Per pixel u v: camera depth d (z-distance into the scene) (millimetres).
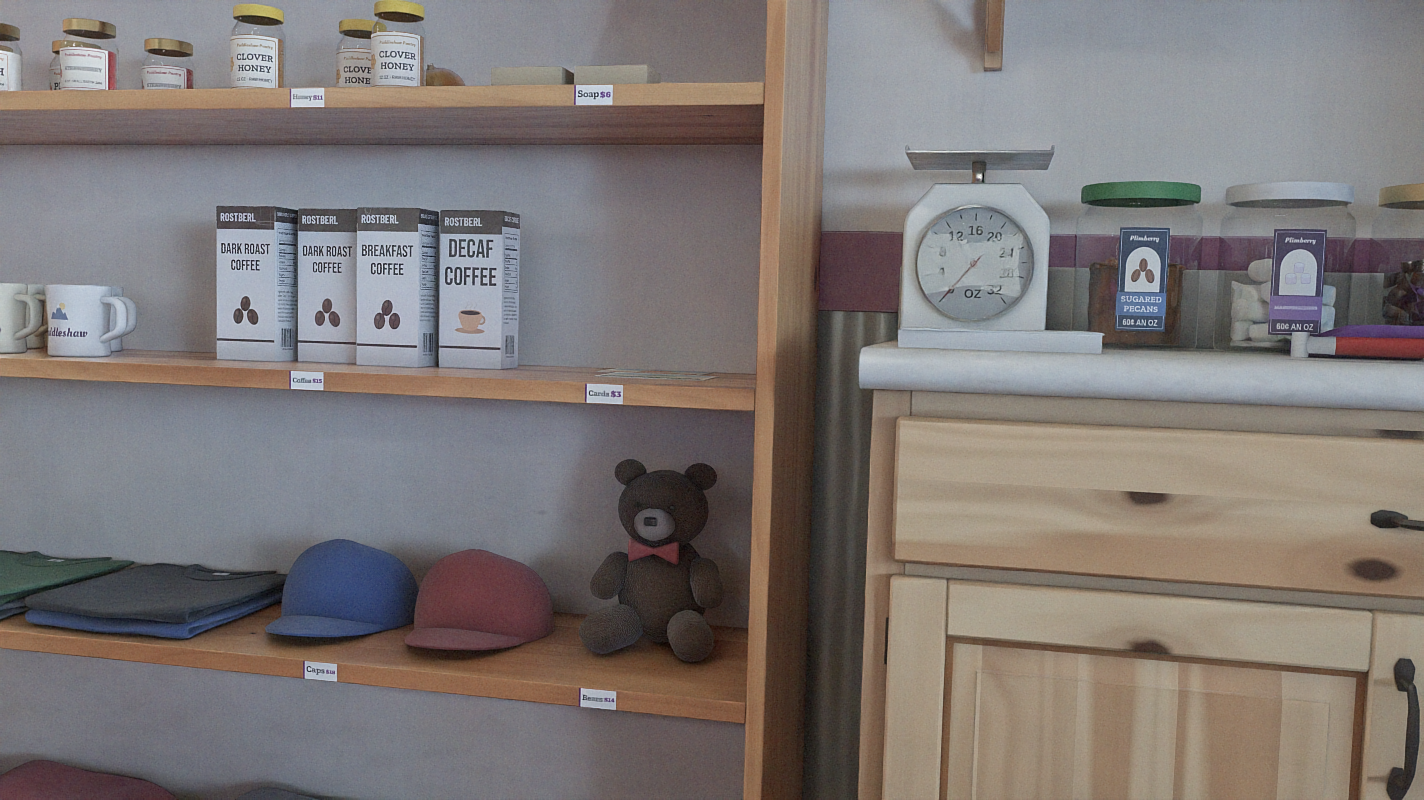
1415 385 1080
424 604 1626
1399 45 1531
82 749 1992
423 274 1628
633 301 1739
